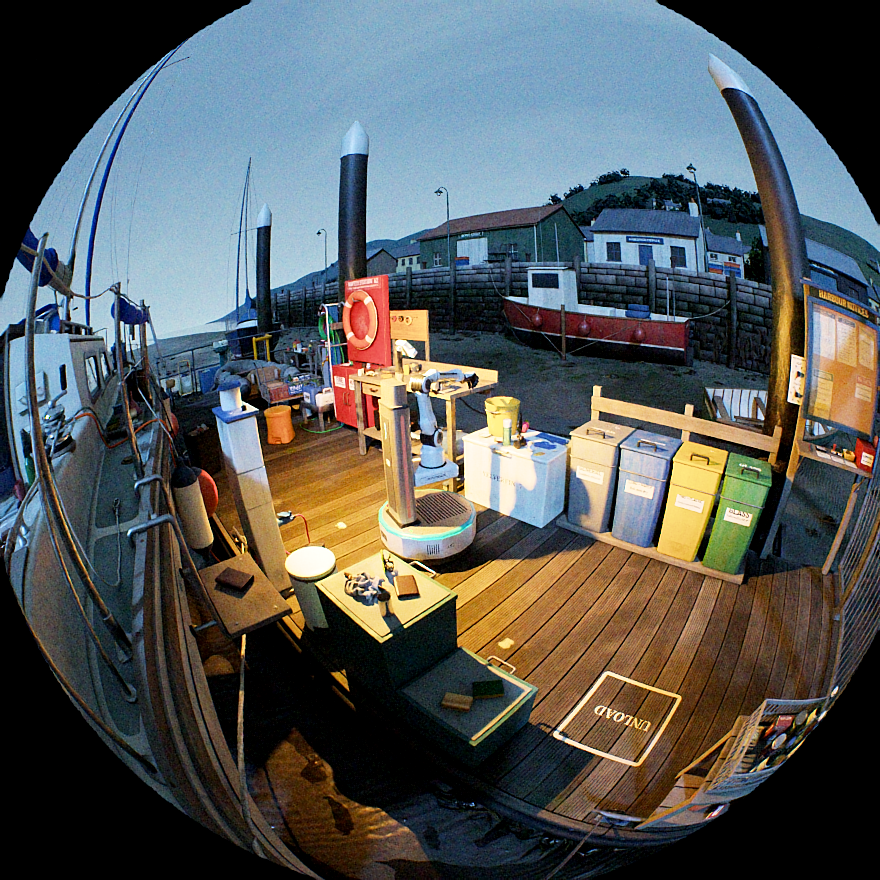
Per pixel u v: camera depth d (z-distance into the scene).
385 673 1.202
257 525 1.918
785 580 1.689
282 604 0.911
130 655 0.315
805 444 1.619
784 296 1.719
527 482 2.811
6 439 0.520
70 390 0.904
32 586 0.142
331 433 4.915
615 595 2.043
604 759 0.989
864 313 1.004
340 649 1.481
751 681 1.073
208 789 0.165
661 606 1.870
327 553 1.854
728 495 1.877
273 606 0.898
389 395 2.212
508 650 1.738
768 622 1.419
